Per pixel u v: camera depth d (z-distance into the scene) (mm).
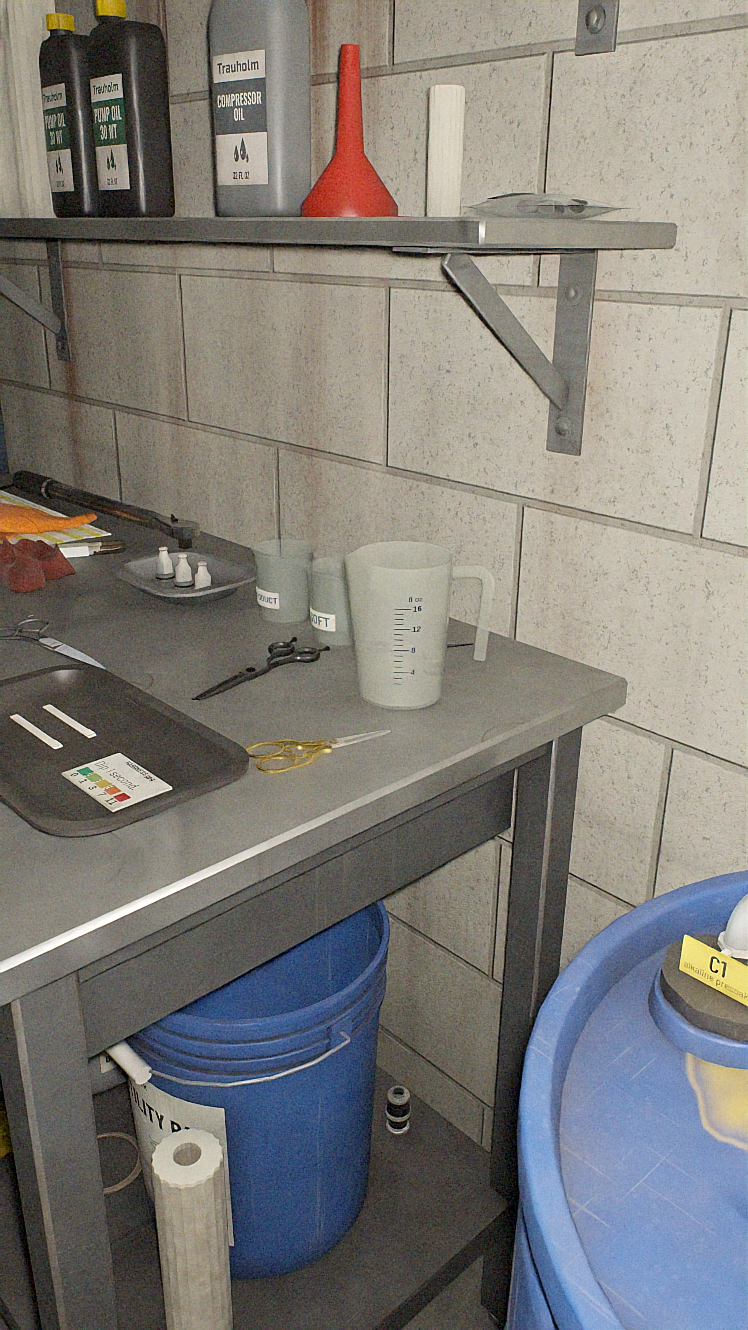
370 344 1176
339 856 889
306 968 1281
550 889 1059
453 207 890
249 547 1448
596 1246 440
